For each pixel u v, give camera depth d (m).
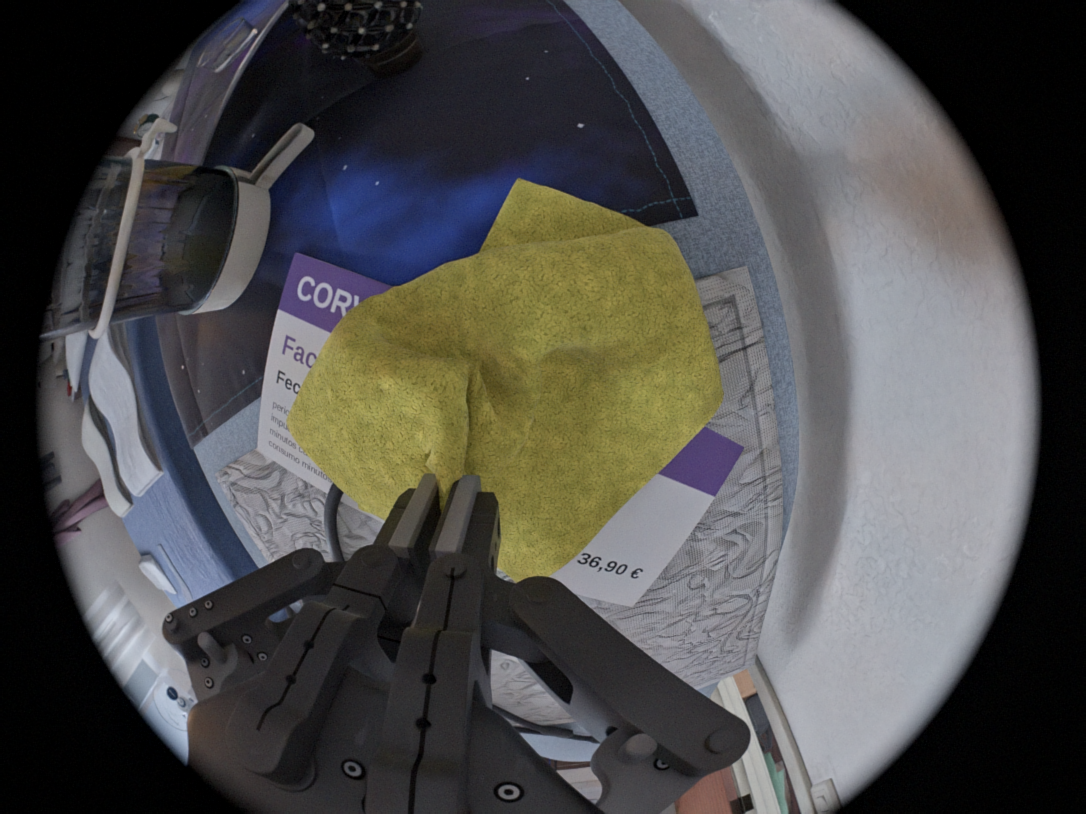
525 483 0.134
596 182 0.114
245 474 0.149
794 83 0.075
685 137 0.106
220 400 0.137
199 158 0.092
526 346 0.104
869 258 0.101
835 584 0.187
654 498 0.147
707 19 0.083
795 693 0.237
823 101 0.067
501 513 0.133
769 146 0.131
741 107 0.129
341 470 0.125
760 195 0.170
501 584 0.074
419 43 0.082
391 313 0.118
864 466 0.150
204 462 0.149
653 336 0.109
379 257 0.121
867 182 0.076
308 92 0.091
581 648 0.053
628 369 0.120
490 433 0.116
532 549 0.140
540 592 0.065
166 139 0.073
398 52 0.077
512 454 0.121
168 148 0.078
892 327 0.102
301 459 0.143
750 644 0.188
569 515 0.140
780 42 0.057
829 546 0.200
